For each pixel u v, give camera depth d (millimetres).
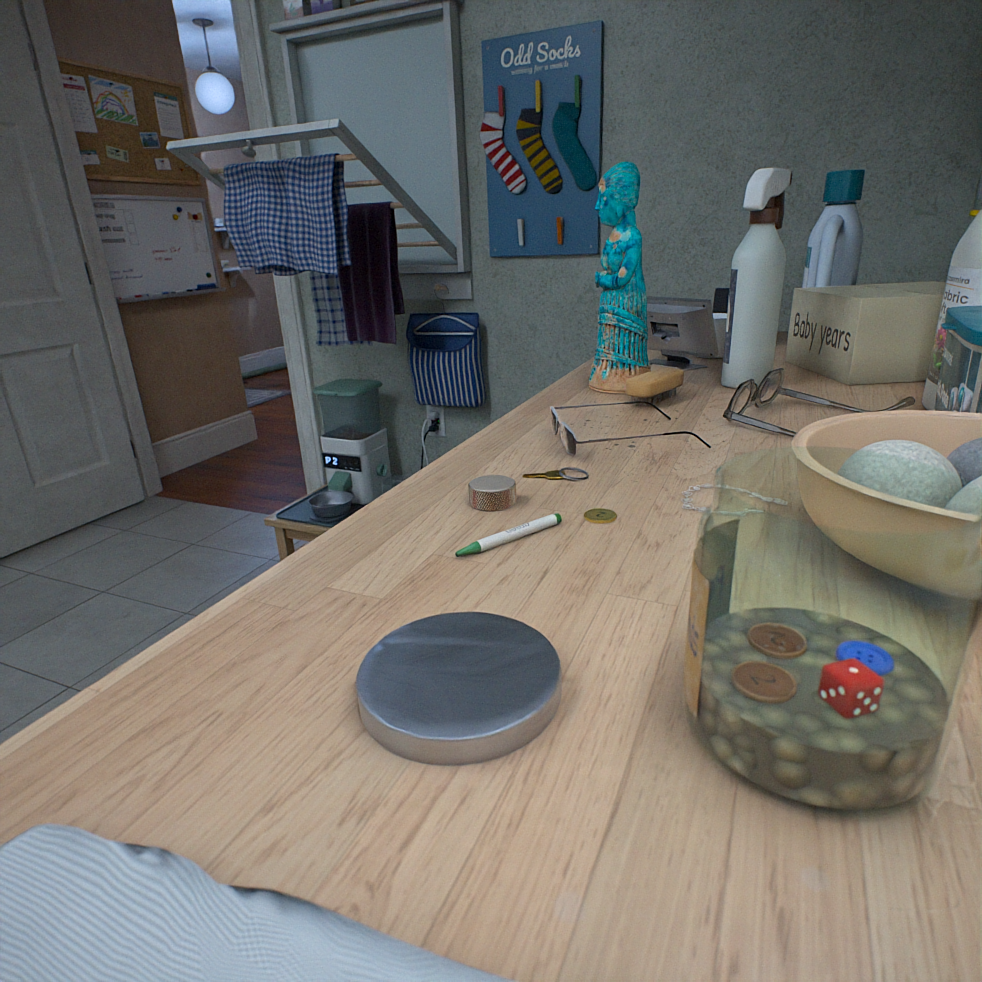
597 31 1659
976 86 1421
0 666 1911
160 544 2654
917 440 470
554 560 432
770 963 192
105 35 2919
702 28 1583
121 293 3118
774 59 1547
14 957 190
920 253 1565
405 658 315
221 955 188
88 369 2785
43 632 2073
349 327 1941
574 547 449
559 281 1943
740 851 226
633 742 276
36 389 2610
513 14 1740
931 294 822
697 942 198
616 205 797
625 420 741
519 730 272
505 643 323
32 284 2548
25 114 2449
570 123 1750
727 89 1606
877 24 1450
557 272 1936
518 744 274
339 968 184
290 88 2013
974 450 402
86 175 2896
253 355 6035
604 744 276
